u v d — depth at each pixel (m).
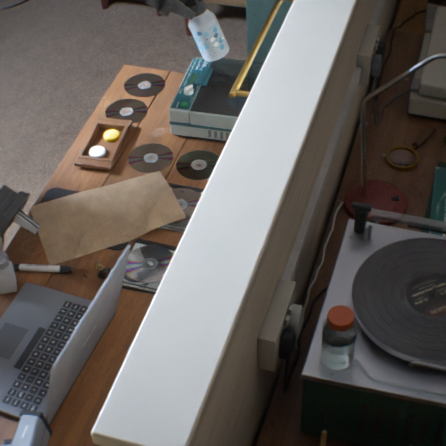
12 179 3.566
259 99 1.804
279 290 1.731
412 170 2.324
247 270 1.487
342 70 2.081
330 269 2.095
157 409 1.303
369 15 2.389
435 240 1.819
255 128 1.741
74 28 4.319
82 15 4.399
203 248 1.525
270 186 1.626
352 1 2.057
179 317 1.422
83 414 1.907
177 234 2.274
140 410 1.302
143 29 4.287
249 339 1.588
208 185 1.632
